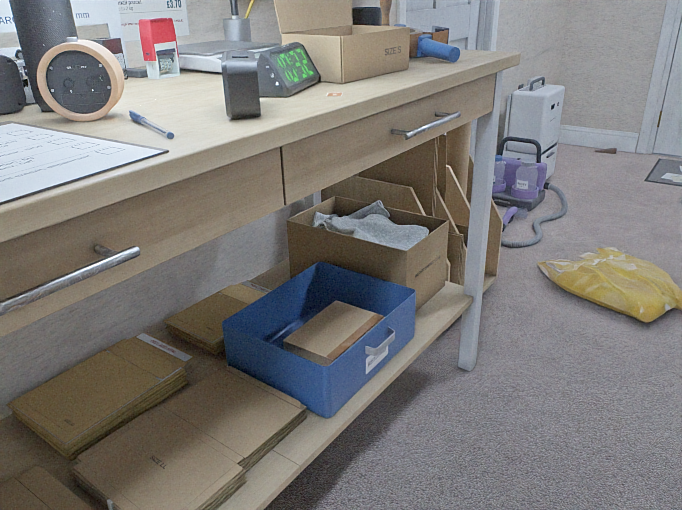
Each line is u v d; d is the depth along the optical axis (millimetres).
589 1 3476
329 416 1145
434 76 1035
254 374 1236
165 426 1093
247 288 1575
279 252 1849
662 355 1715
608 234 2510
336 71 984
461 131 1855
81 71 755
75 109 774
